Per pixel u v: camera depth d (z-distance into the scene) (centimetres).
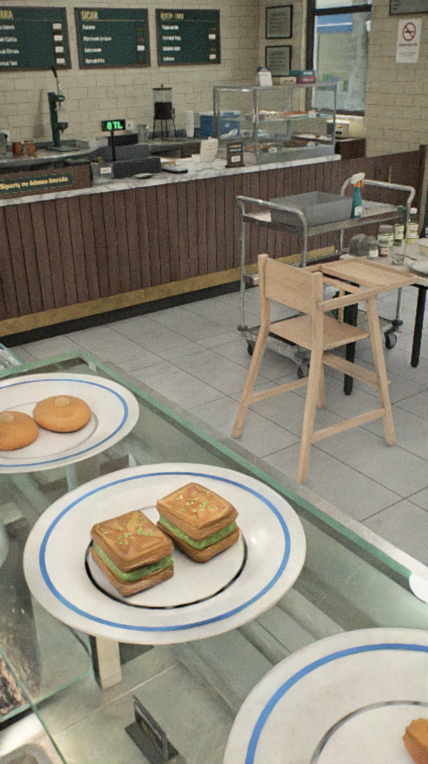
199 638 35.4
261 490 47.3
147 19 662.1
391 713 32.3
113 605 38.4
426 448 319.8
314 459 313.4
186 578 41.0
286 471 304.9
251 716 31.2
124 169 464.4
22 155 603.2
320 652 34.5
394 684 33.3
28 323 440.9
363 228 597.3
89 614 37.2
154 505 47.7
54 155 598.2
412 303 502.6
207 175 480.3
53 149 628.8
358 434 332.9
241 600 38.0
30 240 423.8
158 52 679.5
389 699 33.0
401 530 265.7
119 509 47.0
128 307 484.4
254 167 501.4
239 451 56.8
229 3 708.9
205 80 722.0
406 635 35.3
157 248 478.5
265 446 324.7
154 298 490.5
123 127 457.8
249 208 513.3
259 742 30.1
